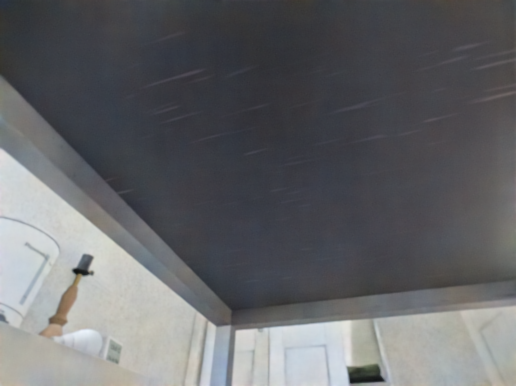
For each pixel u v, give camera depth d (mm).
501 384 1128
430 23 274
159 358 1347
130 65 308
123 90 329
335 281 661
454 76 310
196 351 1585
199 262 609
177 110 347
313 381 1363
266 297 731
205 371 1542
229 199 463
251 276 650
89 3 267
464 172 411
